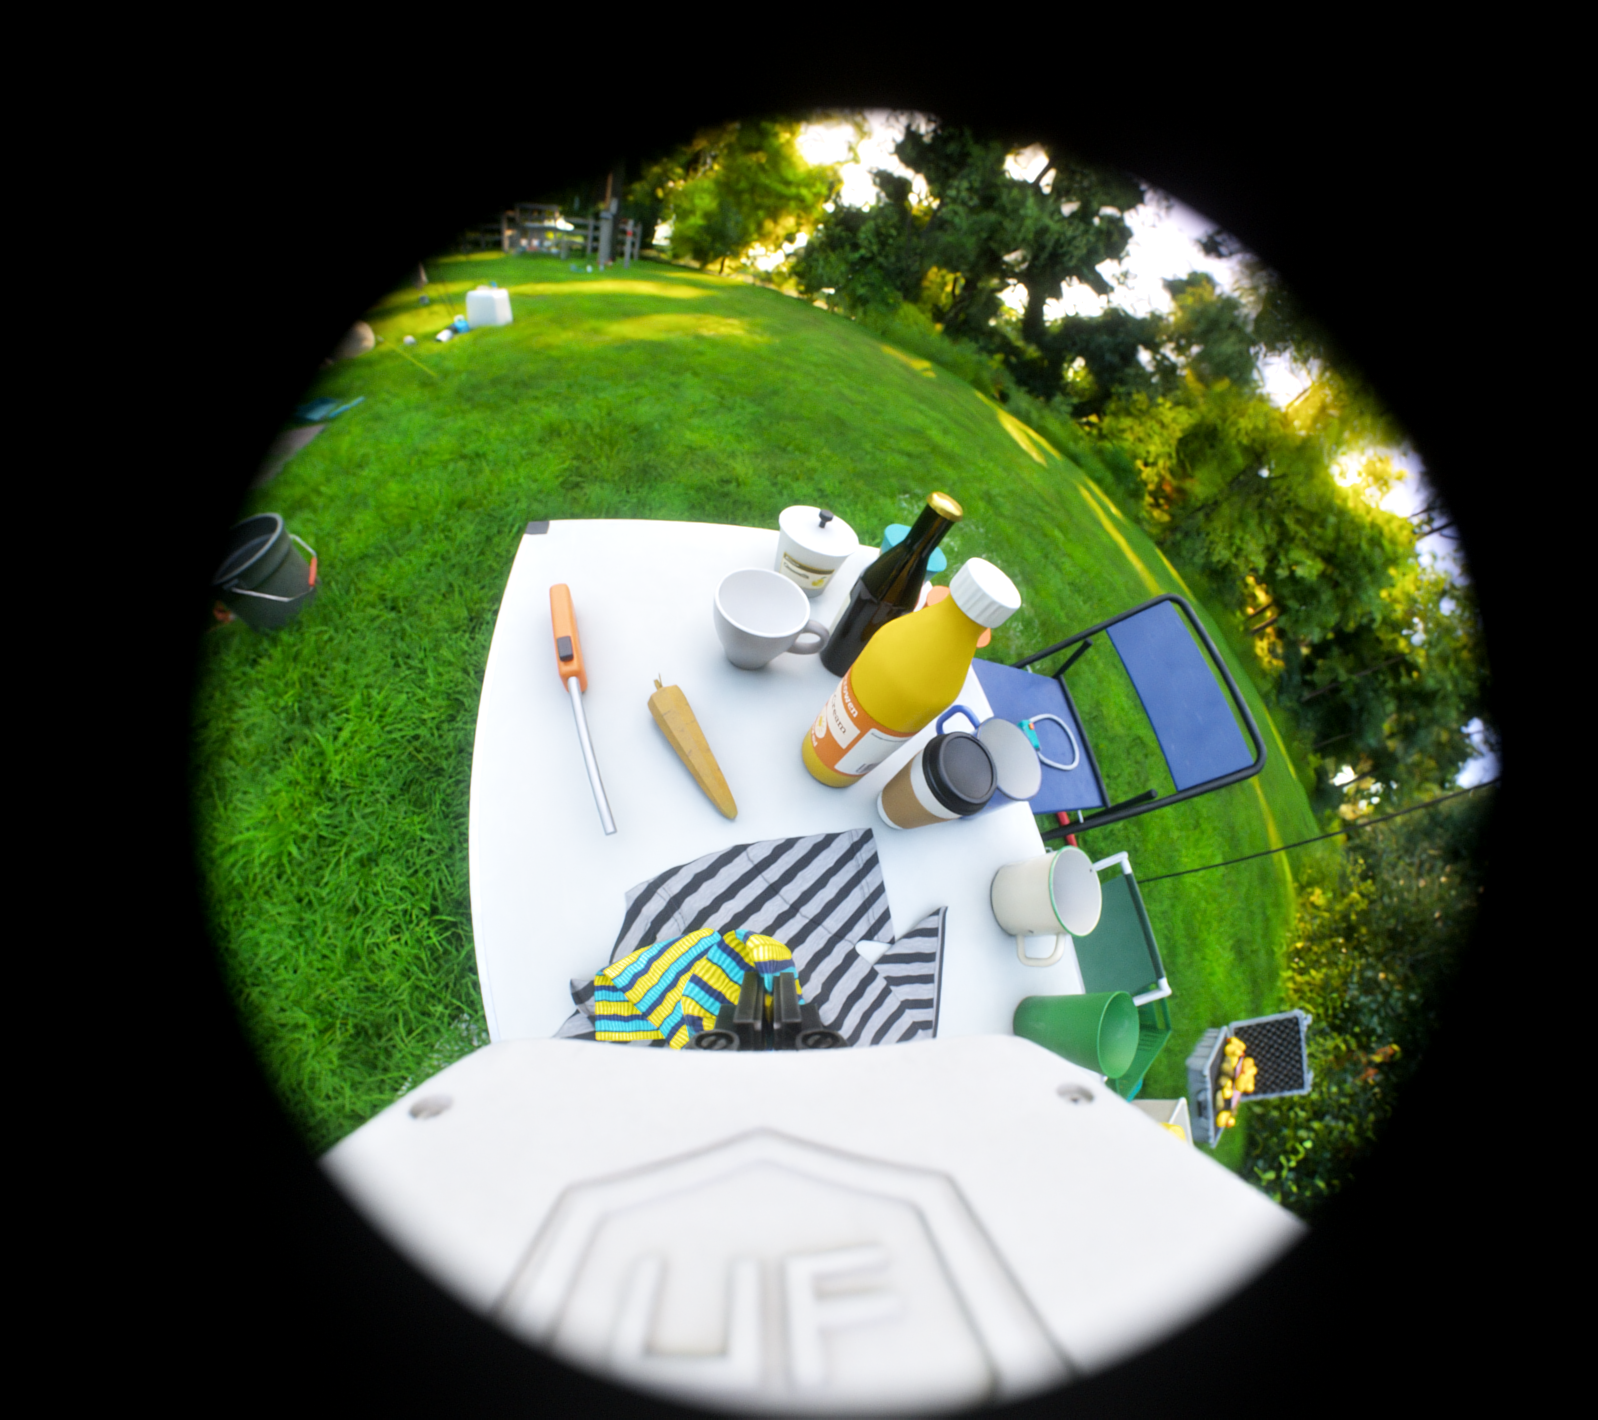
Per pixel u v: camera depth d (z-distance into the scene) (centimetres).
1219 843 207.2
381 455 66.5
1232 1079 103.3
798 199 519.5
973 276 743.3
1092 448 1104.3
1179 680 57.8
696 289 378.8
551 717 24.9
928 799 25.9
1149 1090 98.8
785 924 26.5
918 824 29.8
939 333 924.5
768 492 138.0
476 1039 42.2
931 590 38.9
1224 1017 136.0
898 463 207.1
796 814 30.5
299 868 34.7
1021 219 465.6
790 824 30.0
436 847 51.3
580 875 22.1
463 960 48.5
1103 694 183.8
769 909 26.5
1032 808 62.2
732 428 150.5
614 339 165.3
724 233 528.9
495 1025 15.7
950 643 17.9
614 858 23.5
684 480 119.1
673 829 26.1
